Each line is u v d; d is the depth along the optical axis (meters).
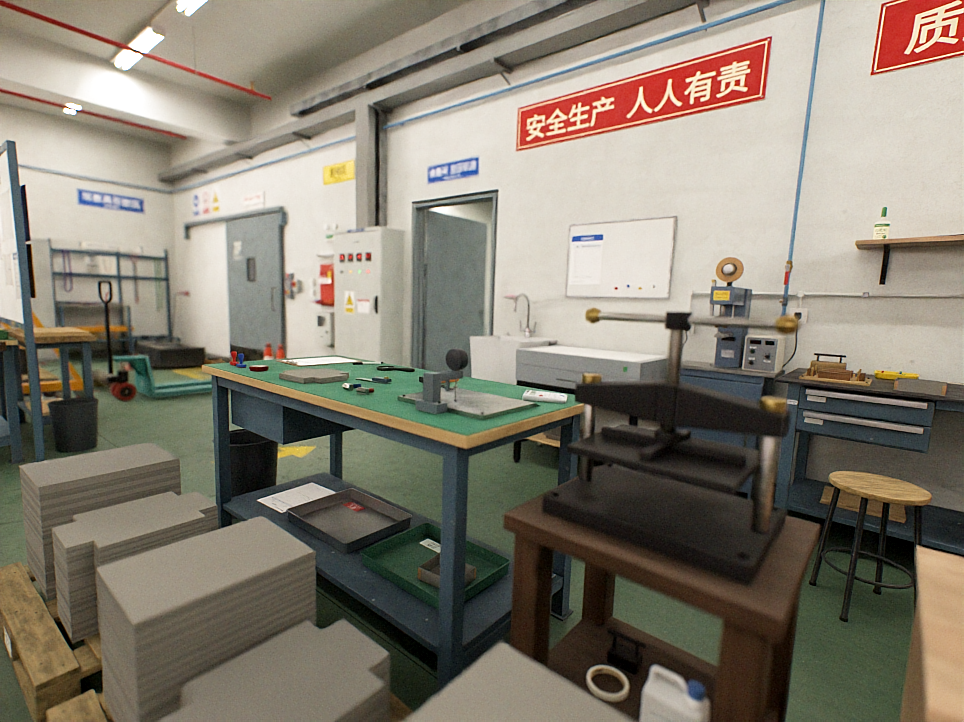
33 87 5.213
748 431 0.984
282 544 1.331
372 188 5.021
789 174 2.862
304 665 1.070
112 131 8.091
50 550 1.628
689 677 1.256
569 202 3.780
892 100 2.560
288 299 6.582
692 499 1.165
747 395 2.785
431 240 5.028
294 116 5.833
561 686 0.829
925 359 2.553
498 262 4.266
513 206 4.118
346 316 5.273
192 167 7.653
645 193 3.401
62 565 1.447
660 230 3.340
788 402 2.364
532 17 3.644
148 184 8.534
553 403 1.623
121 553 1.452
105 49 5.371
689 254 3.246
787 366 2.941
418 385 1.872
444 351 5.368
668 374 1.098
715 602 0.853
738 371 2.812
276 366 2.234
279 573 1.232
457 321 5.484
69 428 3.419
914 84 2.504
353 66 5.319
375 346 4.993
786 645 1.139
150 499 1.734
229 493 2.283
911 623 1.876
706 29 3.065
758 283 3.003
